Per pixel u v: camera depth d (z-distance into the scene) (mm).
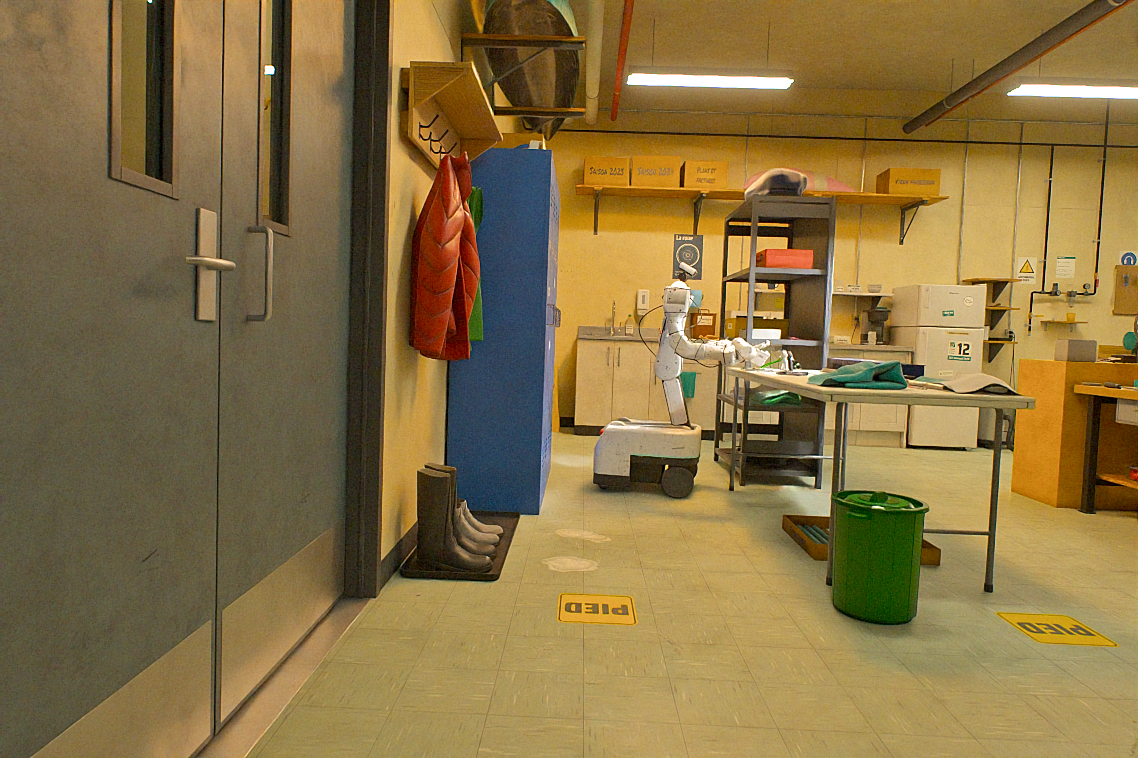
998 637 2298
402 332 2706
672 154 6920
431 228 2642
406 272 2733
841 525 2443
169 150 1329
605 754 1581
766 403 4611
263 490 1774
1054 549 3339
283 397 1872
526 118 5161
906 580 2355
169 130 1328
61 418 1075
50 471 1056
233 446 1612
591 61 5301
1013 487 4647
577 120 6927
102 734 1193
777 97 6870
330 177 2153
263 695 1771
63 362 1074
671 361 4221
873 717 1778
